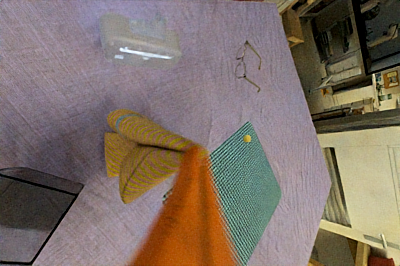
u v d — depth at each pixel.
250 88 0.531
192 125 0.369
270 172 0.559
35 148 0.208
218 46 0.450
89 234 0.235
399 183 0.862
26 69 0.210
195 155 0.080
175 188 0.066
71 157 0.230
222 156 0.419
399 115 0.838
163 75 0.334
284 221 0.591
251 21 0.574
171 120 0.336
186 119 0.360
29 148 0.205
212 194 0.071
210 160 0.392
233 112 0.465
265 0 0.946
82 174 0.236
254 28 0.582
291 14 1.828
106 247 0.246
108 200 0.253
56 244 0.212
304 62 3.252
